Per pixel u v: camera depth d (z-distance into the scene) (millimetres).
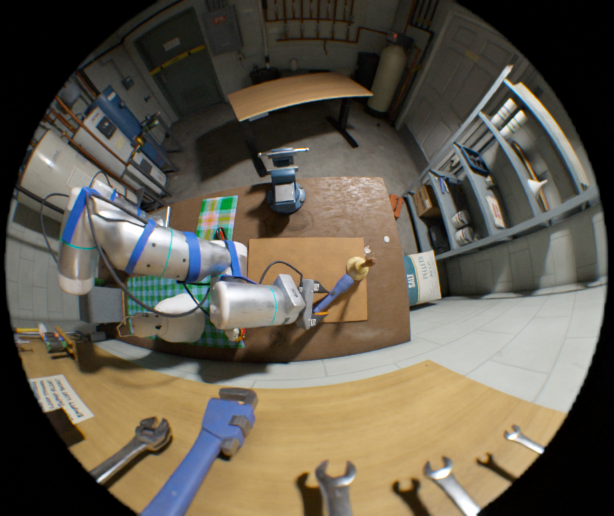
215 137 1796
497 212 635
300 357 559
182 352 551
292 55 1288
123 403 135
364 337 571
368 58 1089
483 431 63
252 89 1029
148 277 601
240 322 313
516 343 201
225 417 158
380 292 597
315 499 59
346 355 561
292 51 1213
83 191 93
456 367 276
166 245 253
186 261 293
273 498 59
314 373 452
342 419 211
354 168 1680
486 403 106
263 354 560
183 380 326
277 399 292
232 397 228
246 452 134
